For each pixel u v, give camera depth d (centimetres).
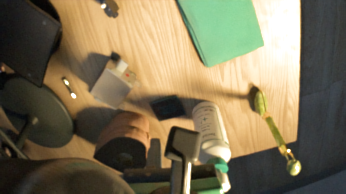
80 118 29.6
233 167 149.5
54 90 27.0
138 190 13.4
